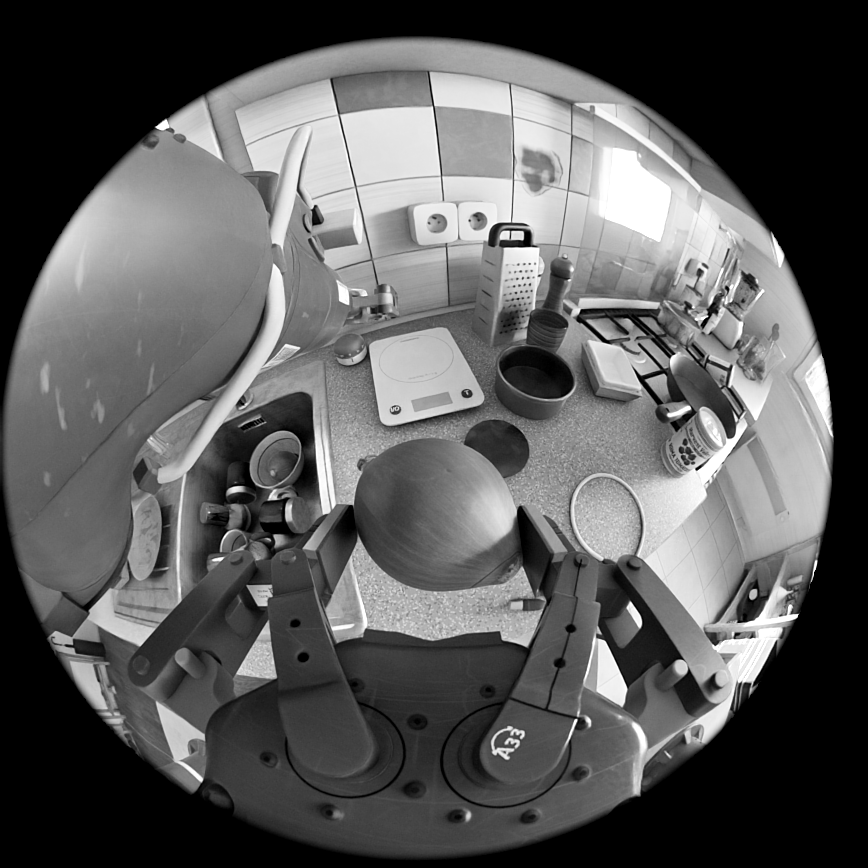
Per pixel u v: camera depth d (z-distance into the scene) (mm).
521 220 336
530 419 349
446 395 362
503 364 375
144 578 248
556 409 324
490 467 96
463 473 86
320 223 126
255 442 513
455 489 81
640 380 379
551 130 134
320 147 157
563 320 350
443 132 166
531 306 381
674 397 317
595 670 575
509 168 231
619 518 257
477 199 293
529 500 291
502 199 293
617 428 323
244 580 56
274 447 523
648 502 257
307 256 79
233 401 67
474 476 86
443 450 94
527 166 221
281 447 531
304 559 66
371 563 275
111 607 206
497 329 405
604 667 651
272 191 51
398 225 322
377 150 186
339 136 147
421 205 272
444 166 229
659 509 248
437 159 215
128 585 252
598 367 331
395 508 82
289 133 115
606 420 333
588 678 564
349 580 263
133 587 252
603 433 322
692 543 821
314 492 504
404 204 287
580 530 261
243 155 124
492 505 84
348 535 101
